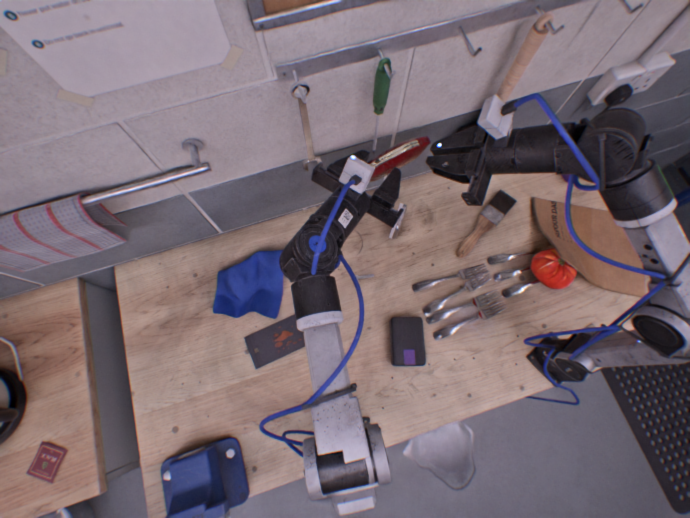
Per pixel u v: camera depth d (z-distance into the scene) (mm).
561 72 757
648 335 484
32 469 783
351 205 509
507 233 940
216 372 843
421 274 909
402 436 799
